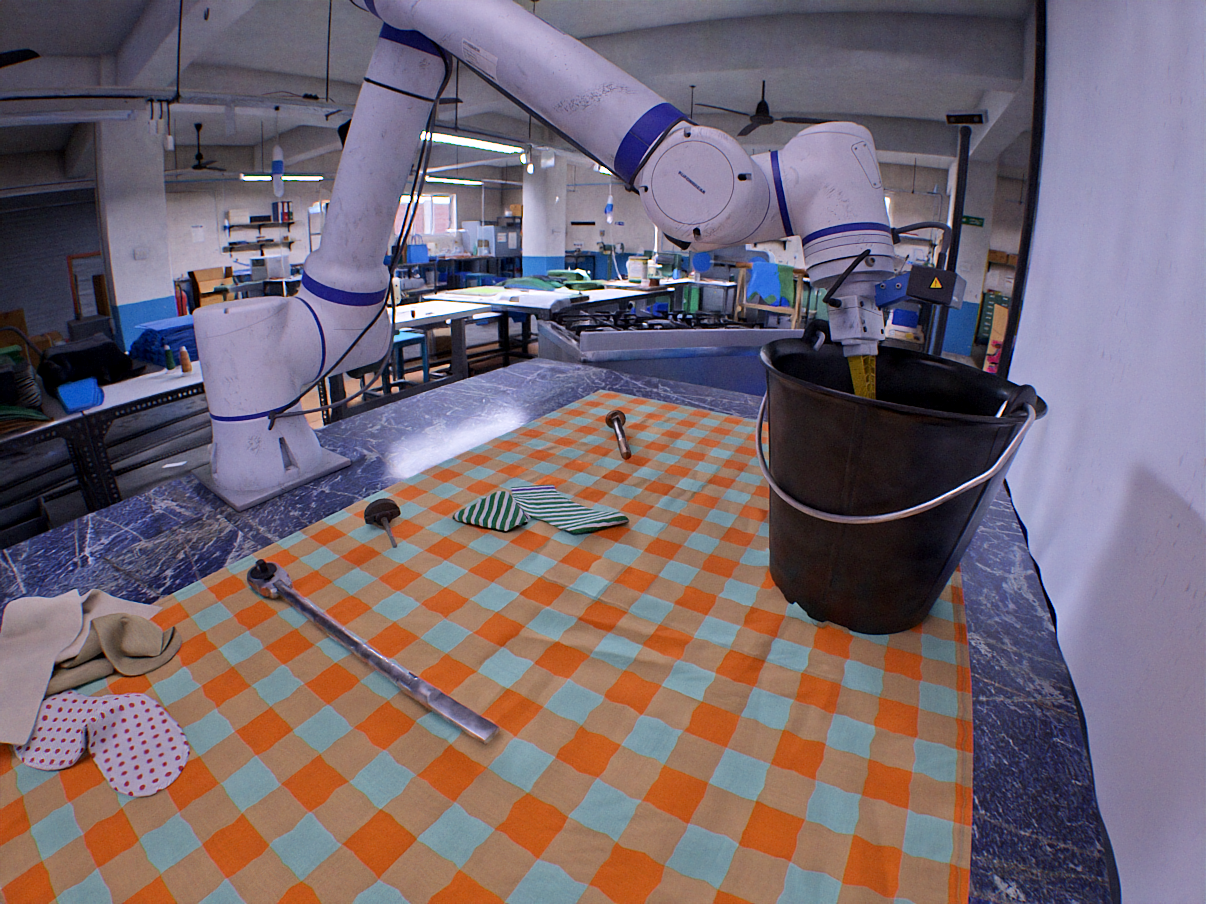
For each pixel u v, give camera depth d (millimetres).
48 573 484
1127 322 452
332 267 784
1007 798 310
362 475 829
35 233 4600
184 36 2098
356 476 824
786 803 335
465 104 4784
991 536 696
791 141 507
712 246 582
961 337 5656
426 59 637
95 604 453
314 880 254
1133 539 372
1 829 198
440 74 677
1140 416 404
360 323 856
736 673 467
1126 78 420
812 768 364
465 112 4997
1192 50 271
